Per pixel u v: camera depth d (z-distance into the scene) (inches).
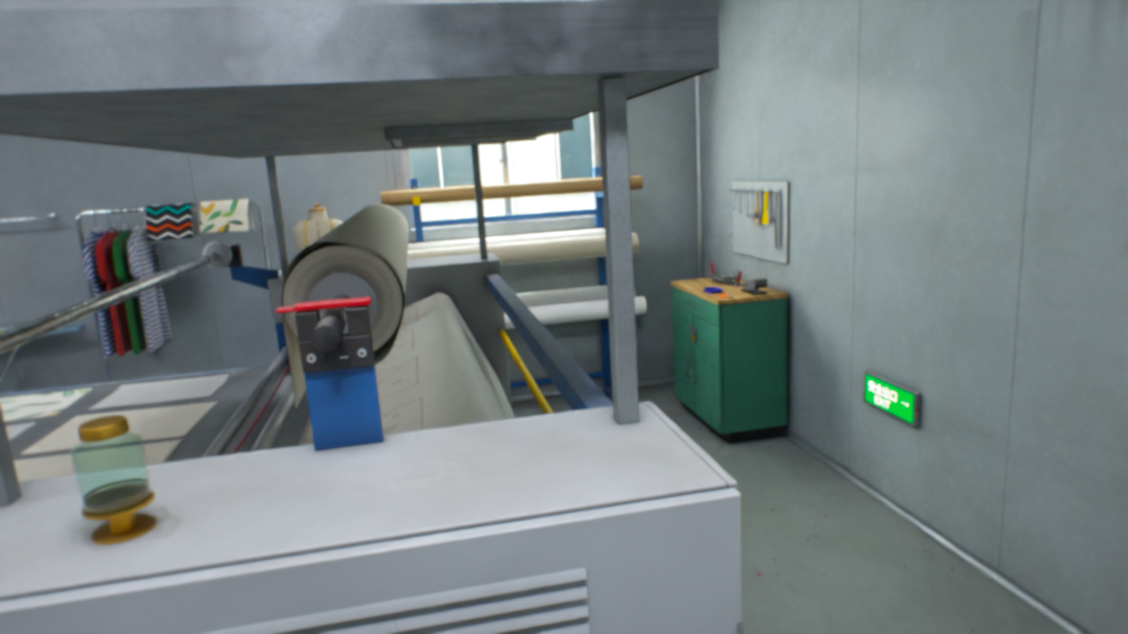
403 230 79.96
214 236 179.72
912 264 119.13
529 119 62.38
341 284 42.51
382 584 28.02
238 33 29.97
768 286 169.46
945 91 108.02
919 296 118.23
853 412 140.23
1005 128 97.88
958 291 109.51
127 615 26.21
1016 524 102.93
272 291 108.27
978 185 103.55
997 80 98.39
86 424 28.99
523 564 29.11
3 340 47.11
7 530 30.91
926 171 113.70
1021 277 97.75
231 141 67.54
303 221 173.57
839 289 140.72
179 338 182.61
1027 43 93.12
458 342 78.53
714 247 198.08
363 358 37.18
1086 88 85.71
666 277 206.59
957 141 106.66
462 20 31.68
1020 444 100.78
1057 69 89.24
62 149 169.26
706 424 176.72
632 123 196.01
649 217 202.11
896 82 118.51
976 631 96.11
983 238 103.63
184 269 84.50
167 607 26.46
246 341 186.11
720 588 31.28
